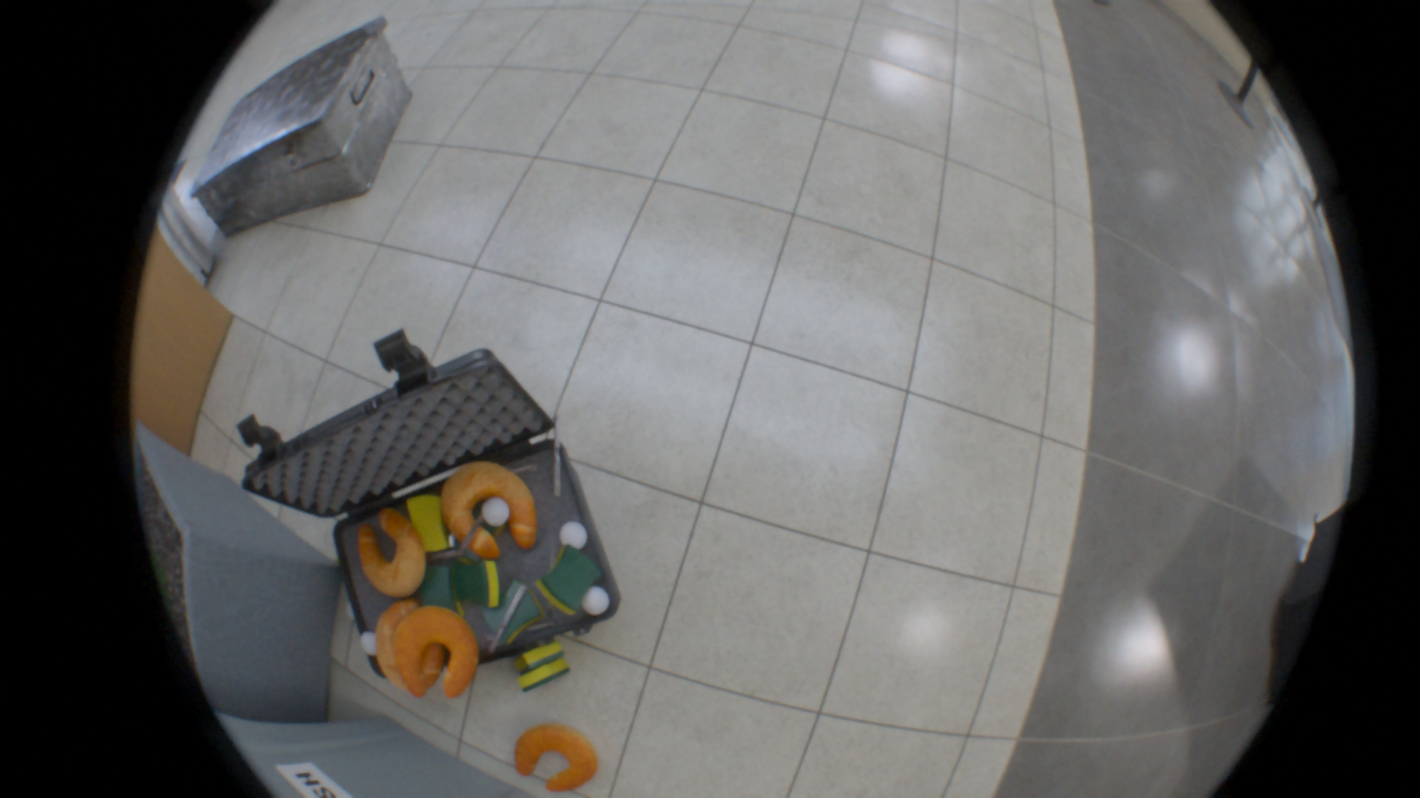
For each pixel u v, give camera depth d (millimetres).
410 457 820
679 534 1036
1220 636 971
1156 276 1255
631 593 1002
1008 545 1047
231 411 1048
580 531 872
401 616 806
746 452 1083
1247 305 1269
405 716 892
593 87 1336
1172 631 986
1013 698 956
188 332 901
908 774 911
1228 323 1237
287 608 739
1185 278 1265
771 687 962
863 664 978
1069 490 1081
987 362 1154
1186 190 1379
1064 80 1468
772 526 1047
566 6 1458
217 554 528
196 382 991
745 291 1175
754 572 1022
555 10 1452
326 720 855
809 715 948
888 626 1000
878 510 1061
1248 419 1152
